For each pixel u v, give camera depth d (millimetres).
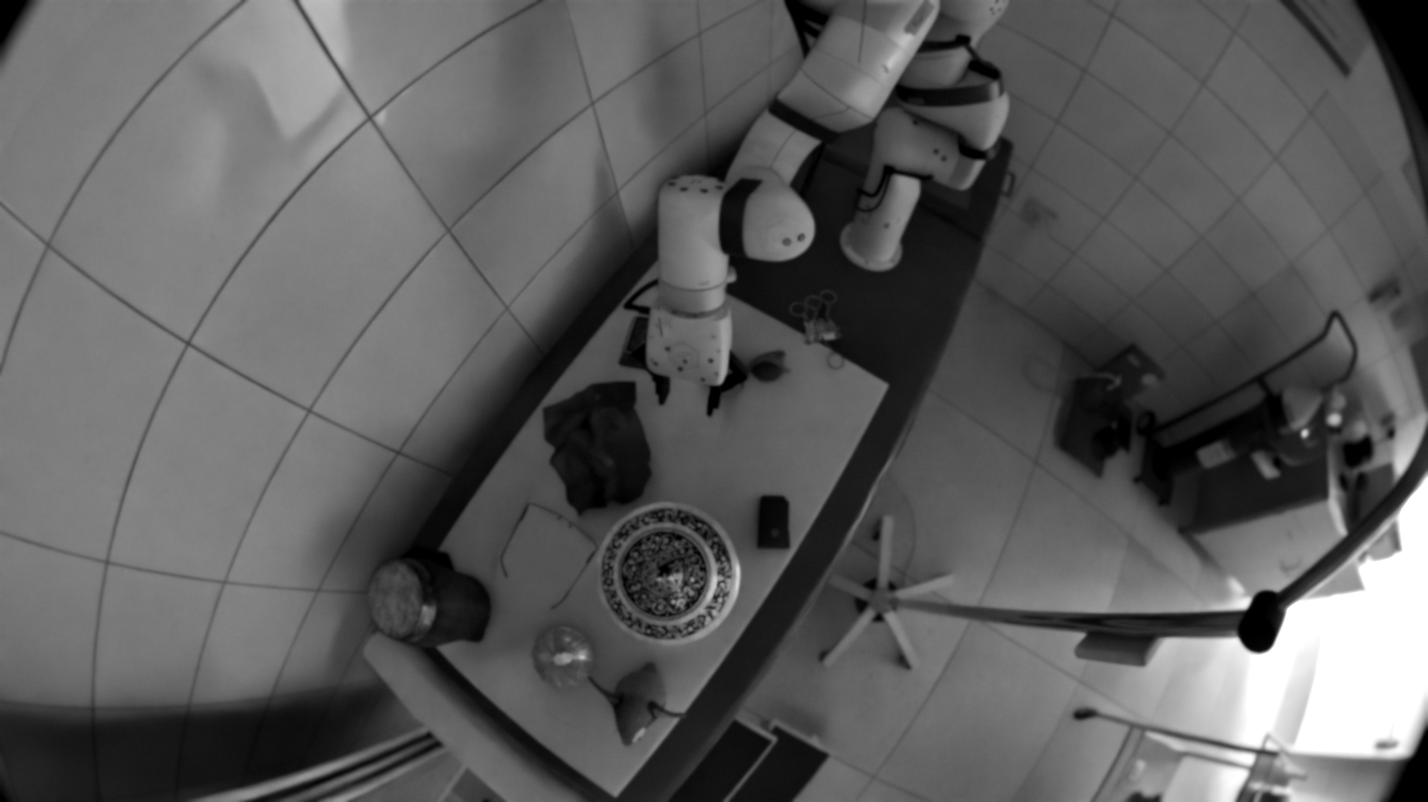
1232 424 777
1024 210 1139
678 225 399
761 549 643
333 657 642
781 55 910
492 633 623
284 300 342
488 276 617
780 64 936
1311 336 449
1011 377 1425
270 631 469
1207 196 586
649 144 750
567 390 747
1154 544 1148
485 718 613
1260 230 479
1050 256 1218
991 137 430
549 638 564
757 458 687
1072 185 949
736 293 787
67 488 125
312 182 303
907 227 823
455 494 706
